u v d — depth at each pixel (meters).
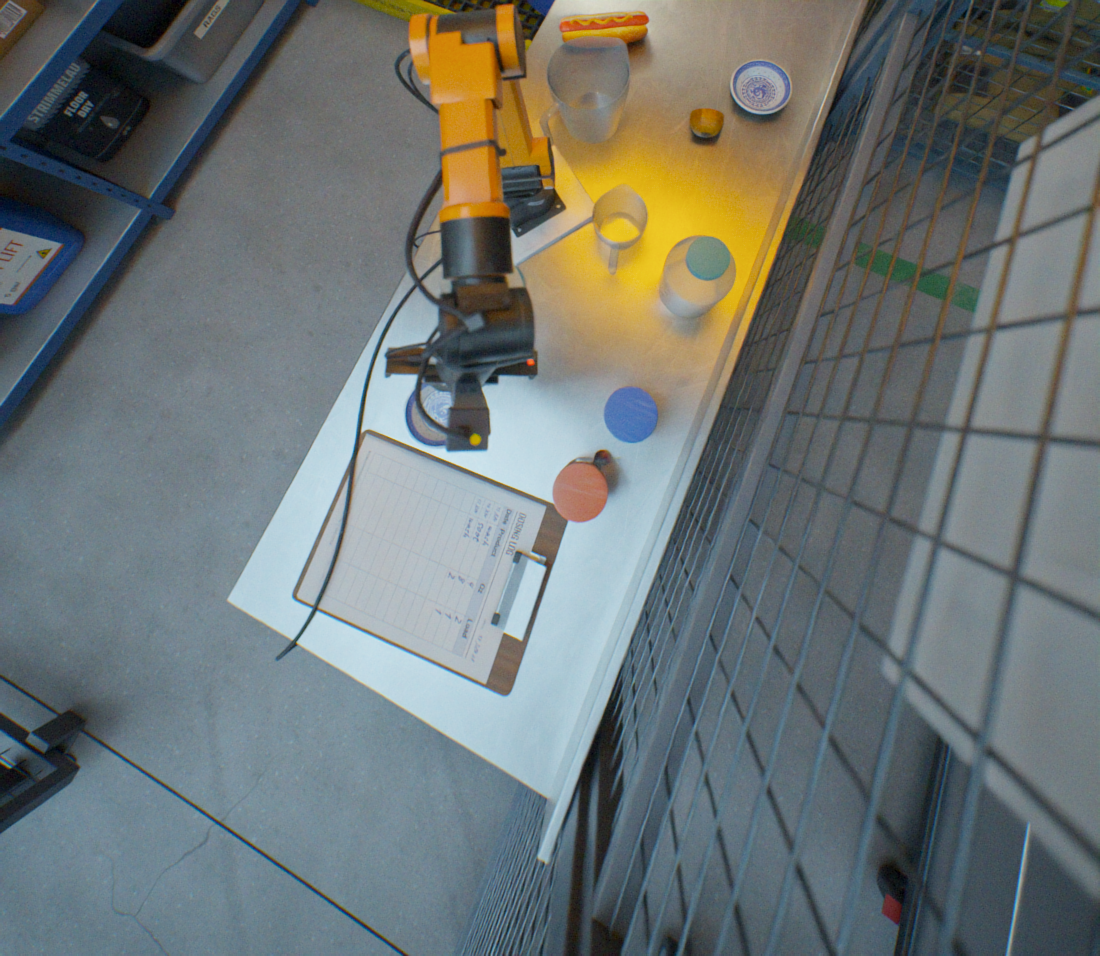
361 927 1.371
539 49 1.021
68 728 1.478
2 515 1.675
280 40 2.123
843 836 1.379
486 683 0.740
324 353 1.773
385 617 0.765
